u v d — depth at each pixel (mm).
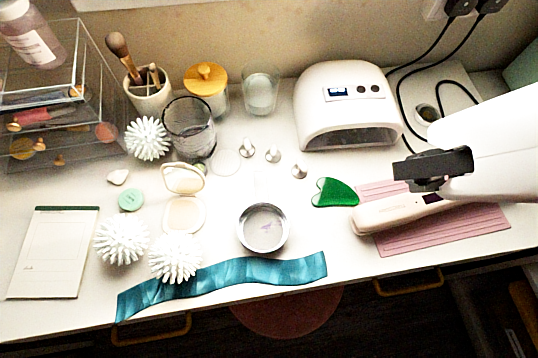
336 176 559
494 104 128
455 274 1108
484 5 518
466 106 639
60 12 462
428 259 500
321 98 532
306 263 489
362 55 651
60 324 442
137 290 463
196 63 595
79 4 413
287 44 590
